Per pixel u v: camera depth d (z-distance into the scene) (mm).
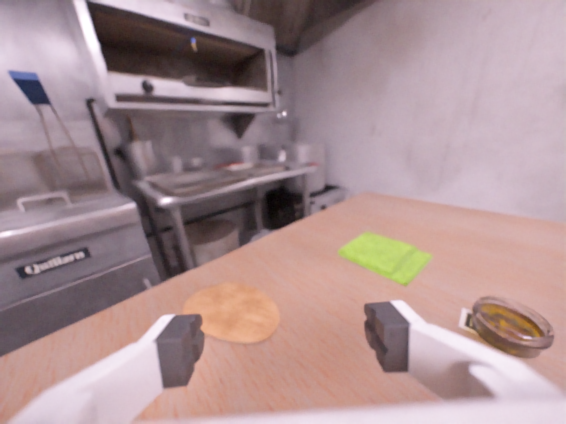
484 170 1204
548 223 516
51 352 270
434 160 1362
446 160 1317
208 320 290
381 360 72
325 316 297
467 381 55
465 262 392
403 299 318
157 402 212
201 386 223
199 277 398
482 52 1080
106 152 1134
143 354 64
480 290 325
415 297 320
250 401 208
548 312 282
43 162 803
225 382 225
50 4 927
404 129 1434
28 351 274
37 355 268
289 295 340
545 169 1042
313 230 557
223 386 222
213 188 869
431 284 344
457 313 289
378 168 1641
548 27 921
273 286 362
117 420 58
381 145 1574
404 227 542
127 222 588
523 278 344
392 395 205
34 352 272
